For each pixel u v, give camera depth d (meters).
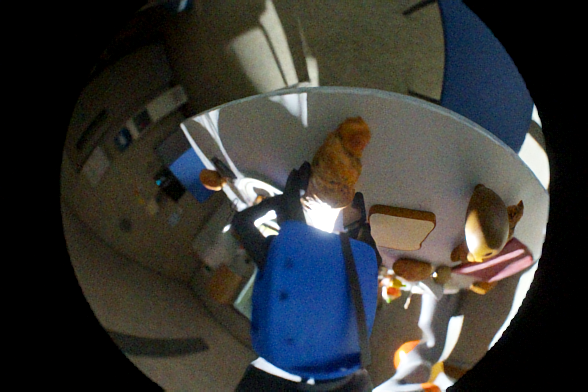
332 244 0.090
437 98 0.387
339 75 0.587
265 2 0.269
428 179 0.103
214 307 1.717
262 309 0.054
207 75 0.872
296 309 0.054
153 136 1.154
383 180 0.136
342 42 0.424
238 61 0.695
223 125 0.193
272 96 0.121
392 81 0.475
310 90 0.103
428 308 0.293
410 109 0.073
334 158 0.105
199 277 2.152
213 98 1.107
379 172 0.132
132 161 0.914
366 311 0.068
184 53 0.646
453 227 0.116
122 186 0.798
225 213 2.388
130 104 0.534
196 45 0.569
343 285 0.073
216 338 1.010
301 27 0.409
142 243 1.140
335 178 0.116
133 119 0.662
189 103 1.339
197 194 0.747
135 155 0.943
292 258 0.072
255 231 0.084
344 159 0.104
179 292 1.461
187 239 2.083
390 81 0.480
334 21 0.332
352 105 0.096
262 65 0.687
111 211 0.599
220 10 0.280
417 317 0.475
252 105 0.140
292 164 0.191
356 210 0.148
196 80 0.958
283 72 0.692
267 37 0.501
